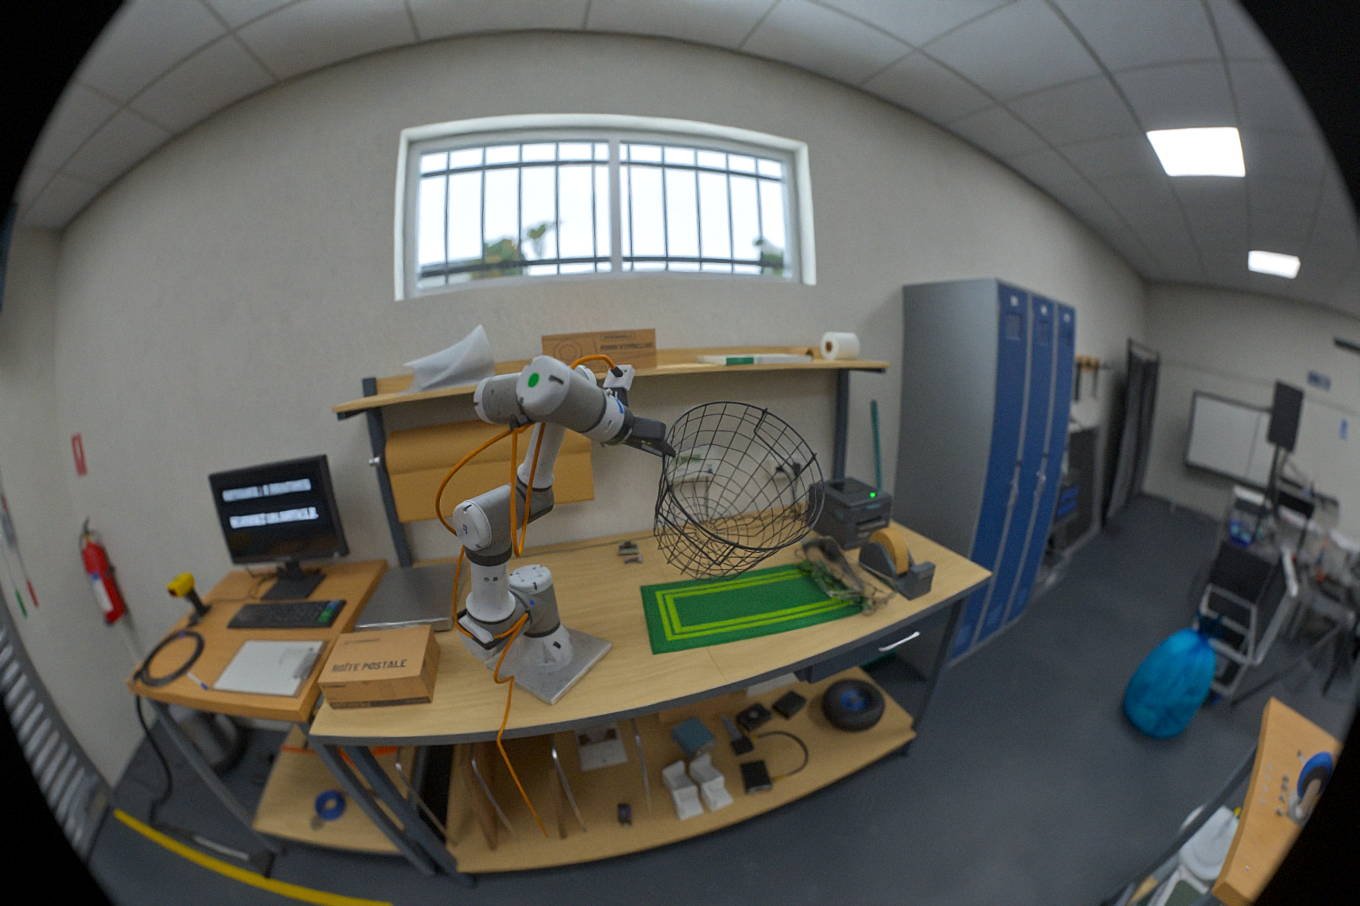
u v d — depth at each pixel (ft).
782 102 4.199
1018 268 6.252
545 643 2.591
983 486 4.573
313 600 3.091
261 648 2.240
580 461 3.887
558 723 2.234
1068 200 6.098
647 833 3.244
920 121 4.844
